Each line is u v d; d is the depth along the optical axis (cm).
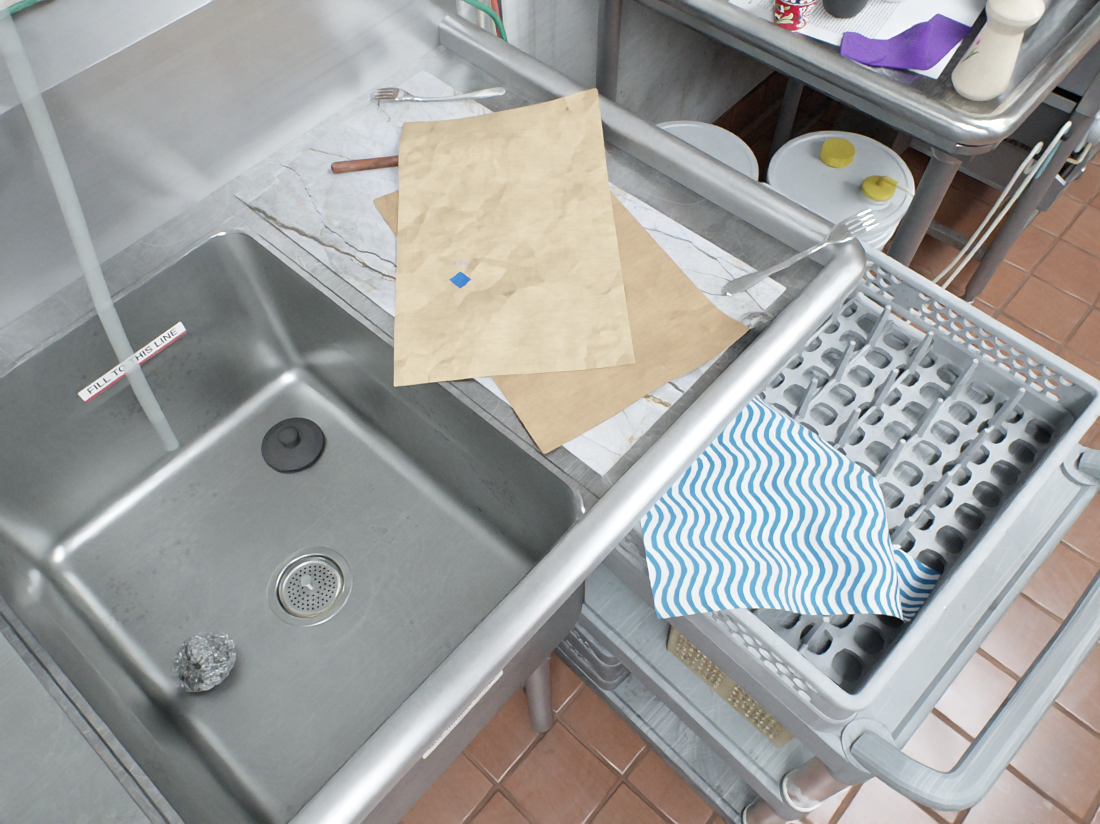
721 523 88.4
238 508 120.9
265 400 129.9
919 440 101.4
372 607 113.0
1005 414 99.7
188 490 122.4
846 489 89.6
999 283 215.2
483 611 112.3
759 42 121.7
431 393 98.1
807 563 87.3
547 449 89.1
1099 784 154.1
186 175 106.3
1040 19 118.6
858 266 97.9
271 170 112.2
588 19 161.7
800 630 89.6
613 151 113.6
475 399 93.1
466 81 121.7
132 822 99.8
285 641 110.8
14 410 99.5
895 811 152.1
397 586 114.4
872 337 107.0
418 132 114.6
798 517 88.6
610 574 126.3
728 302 99.3
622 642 120.5
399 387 105.1
